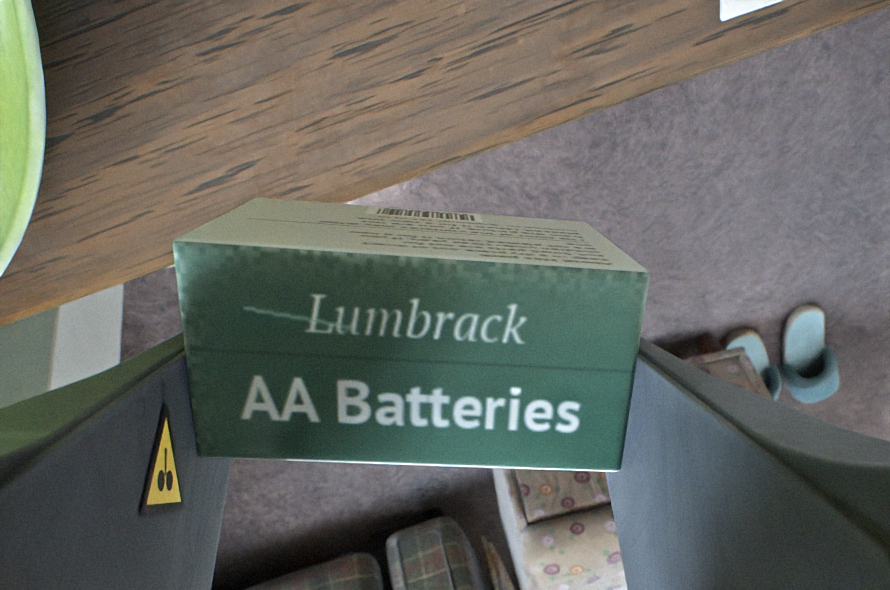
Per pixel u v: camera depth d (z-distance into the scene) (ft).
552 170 3.546
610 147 3.523
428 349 0.358
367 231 0.387
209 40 0.599
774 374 4.923
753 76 3.414
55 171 0.648
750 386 4.293
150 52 0.595
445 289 0.346
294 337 0.349
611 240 3.940
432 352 0.358
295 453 0.374
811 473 0.235
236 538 5.153
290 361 0.354
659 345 4.640
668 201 3.833
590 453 0.389
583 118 3.381
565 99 0.703
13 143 0.552
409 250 0.347
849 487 0.215
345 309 0.346
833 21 0.706
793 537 0.242
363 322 0.349
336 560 4.868
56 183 0.656
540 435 0.382
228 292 0.338
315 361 0.355
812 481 0.235
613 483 0.442
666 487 0.354
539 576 3.924
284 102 0.648
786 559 0.247
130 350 3.778
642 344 0.400
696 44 0.692
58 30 0.570
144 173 0.667
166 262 0.739
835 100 3.605
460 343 0.358
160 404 0.324
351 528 5.369
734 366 4.379
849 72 3.509
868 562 0.204
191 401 0.359
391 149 0.702
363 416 0.369
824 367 4.919
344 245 0.345
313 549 5.460
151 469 0.314
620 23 0.662
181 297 0.337
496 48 0.654
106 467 0.275
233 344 0.348
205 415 0.362
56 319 1.889
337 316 0.347
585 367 0.369
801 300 4.622
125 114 0.626
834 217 4.169
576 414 0.379
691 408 0.317
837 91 3.571
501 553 6.104
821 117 3.660
